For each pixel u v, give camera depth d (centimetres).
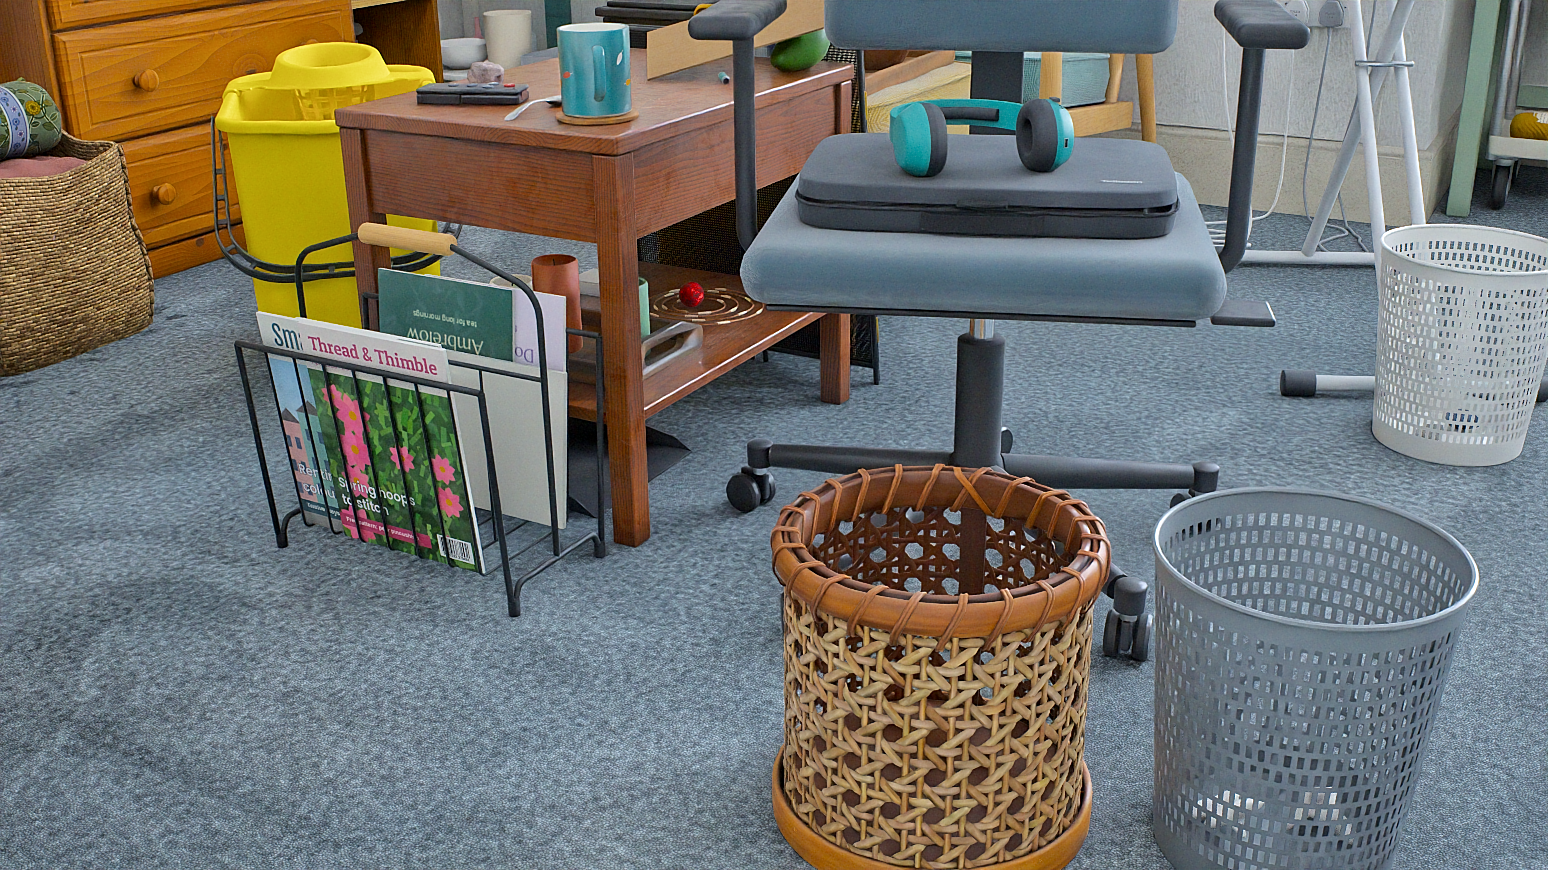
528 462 181.5
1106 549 123.2
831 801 125.4
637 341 176.8
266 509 196.2
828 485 134.9
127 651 162.8
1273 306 270.9
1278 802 116.9
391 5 378.5
